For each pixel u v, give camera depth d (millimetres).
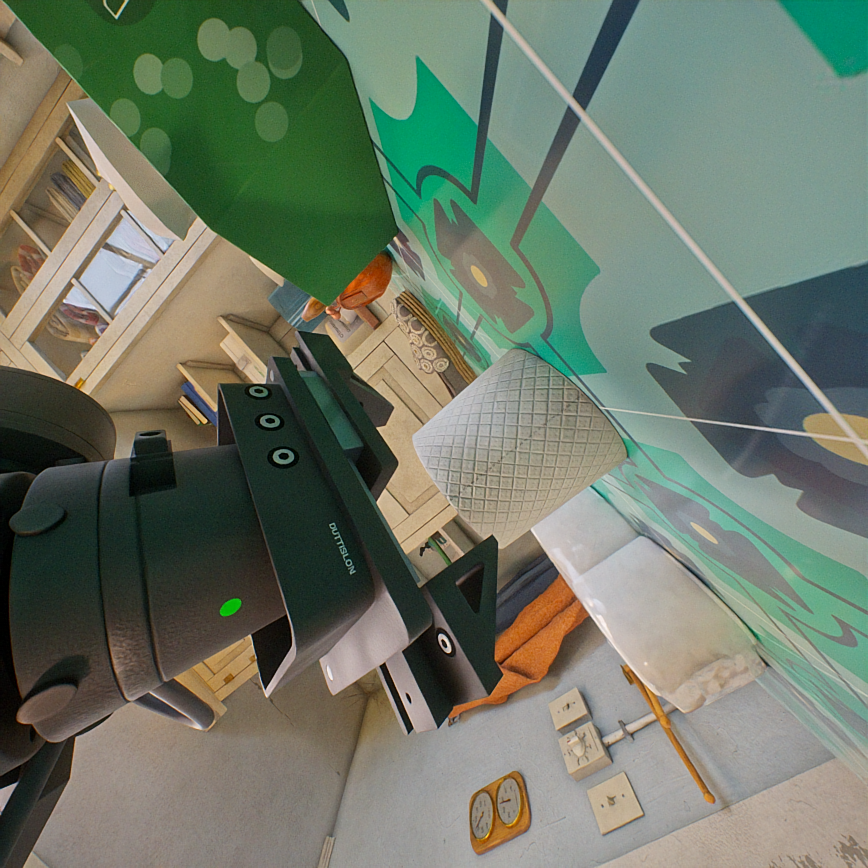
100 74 106
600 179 57
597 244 69
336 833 1048
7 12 684
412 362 790
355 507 70
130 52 104
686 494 135
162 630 52
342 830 1041
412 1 62
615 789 655
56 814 700
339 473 75
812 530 82
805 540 88
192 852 808
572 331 110
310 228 149
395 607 57
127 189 161
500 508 158
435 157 100
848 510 67
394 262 333
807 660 168
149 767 849
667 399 92
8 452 69
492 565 107
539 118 58
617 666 847
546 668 909
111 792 775
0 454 68
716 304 56
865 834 435
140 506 55
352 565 62
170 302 880
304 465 77
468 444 162
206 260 855
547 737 829
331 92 104
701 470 108
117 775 800
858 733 193
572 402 147
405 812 938
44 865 648
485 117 69
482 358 319
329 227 158
